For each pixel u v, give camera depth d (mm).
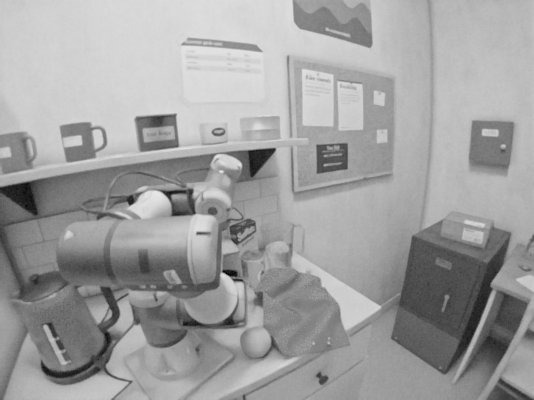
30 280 395
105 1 553
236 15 757
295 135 973
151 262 215
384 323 1657
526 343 797
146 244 218
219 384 442
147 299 392
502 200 1224
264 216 998
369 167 1247
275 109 923
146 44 649
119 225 233
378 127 1218
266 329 573
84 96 602
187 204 426
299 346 519
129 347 527
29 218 591
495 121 1119
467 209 1430
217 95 800
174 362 430
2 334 433
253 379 453
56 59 535
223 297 359
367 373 1278
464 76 1259
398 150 1385
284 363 489
